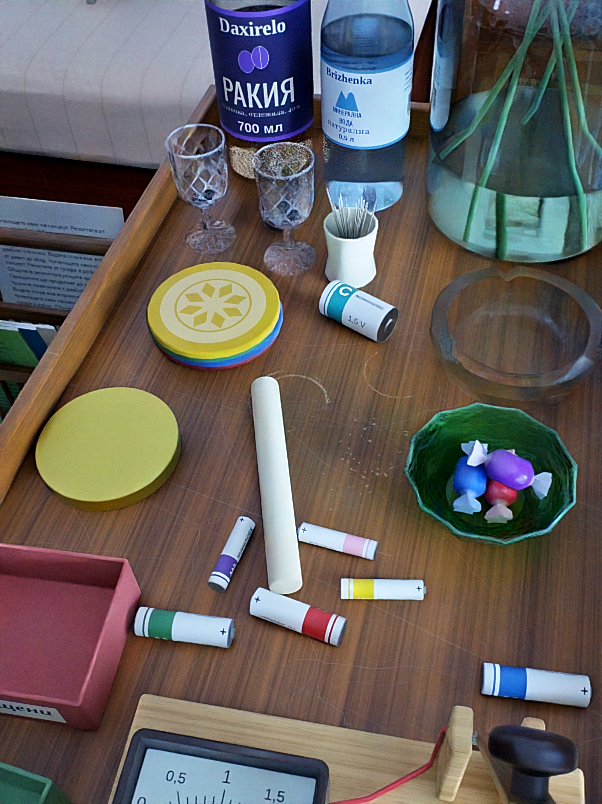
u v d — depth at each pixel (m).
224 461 0.492
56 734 0.392
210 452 0.497
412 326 0.558
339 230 0.562
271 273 0.601
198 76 0.974
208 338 0.526
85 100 1.003
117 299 0.588
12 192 1.181
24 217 1.089
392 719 0.389
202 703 0.399
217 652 0.415
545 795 0.219
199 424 0.512
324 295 0.550
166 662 0.413
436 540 0.450
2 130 1.071
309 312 0.572
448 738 0.304
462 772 0.310
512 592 0.428
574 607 0.421
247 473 0.486
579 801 0.341
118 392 0.518
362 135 0.585
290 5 0.561
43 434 0.498
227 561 0.437
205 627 0.409
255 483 0.481
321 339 0.555
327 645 0.415
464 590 0.430
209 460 0.493
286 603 0.415
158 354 0.553
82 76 0.997
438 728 0.386
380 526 0.458
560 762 0.214
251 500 0.473
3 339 0.958
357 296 0.542
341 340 0.553
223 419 0.513
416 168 0.677
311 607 0.415
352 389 0.524
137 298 0.590
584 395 0.512
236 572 0.444
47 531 0.466
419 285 0.585
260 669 0.408
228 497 0.475
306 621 0.410
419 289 0.582
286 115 0.620
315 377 0.532
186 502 0.475
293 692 0.400
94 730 0.391
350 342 0.551
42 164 1.126
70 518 0.471
